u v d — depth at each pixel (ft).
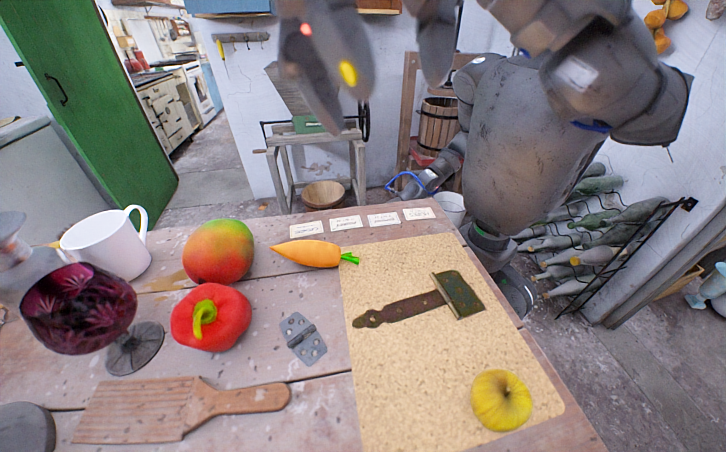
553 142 1.073
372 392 0.825
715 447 2.338
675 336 3.544
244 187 7.170
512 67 1.172
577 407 0.771
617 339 3.585
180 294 1.129
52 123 4.424
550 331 3.753
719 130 2.110
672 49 2.377
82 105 3.983
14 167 3.526
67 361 0.846
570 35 0.505
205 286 0.900
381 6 4.019
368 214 1.642
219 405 0.755
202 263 0.997
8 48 3.524
